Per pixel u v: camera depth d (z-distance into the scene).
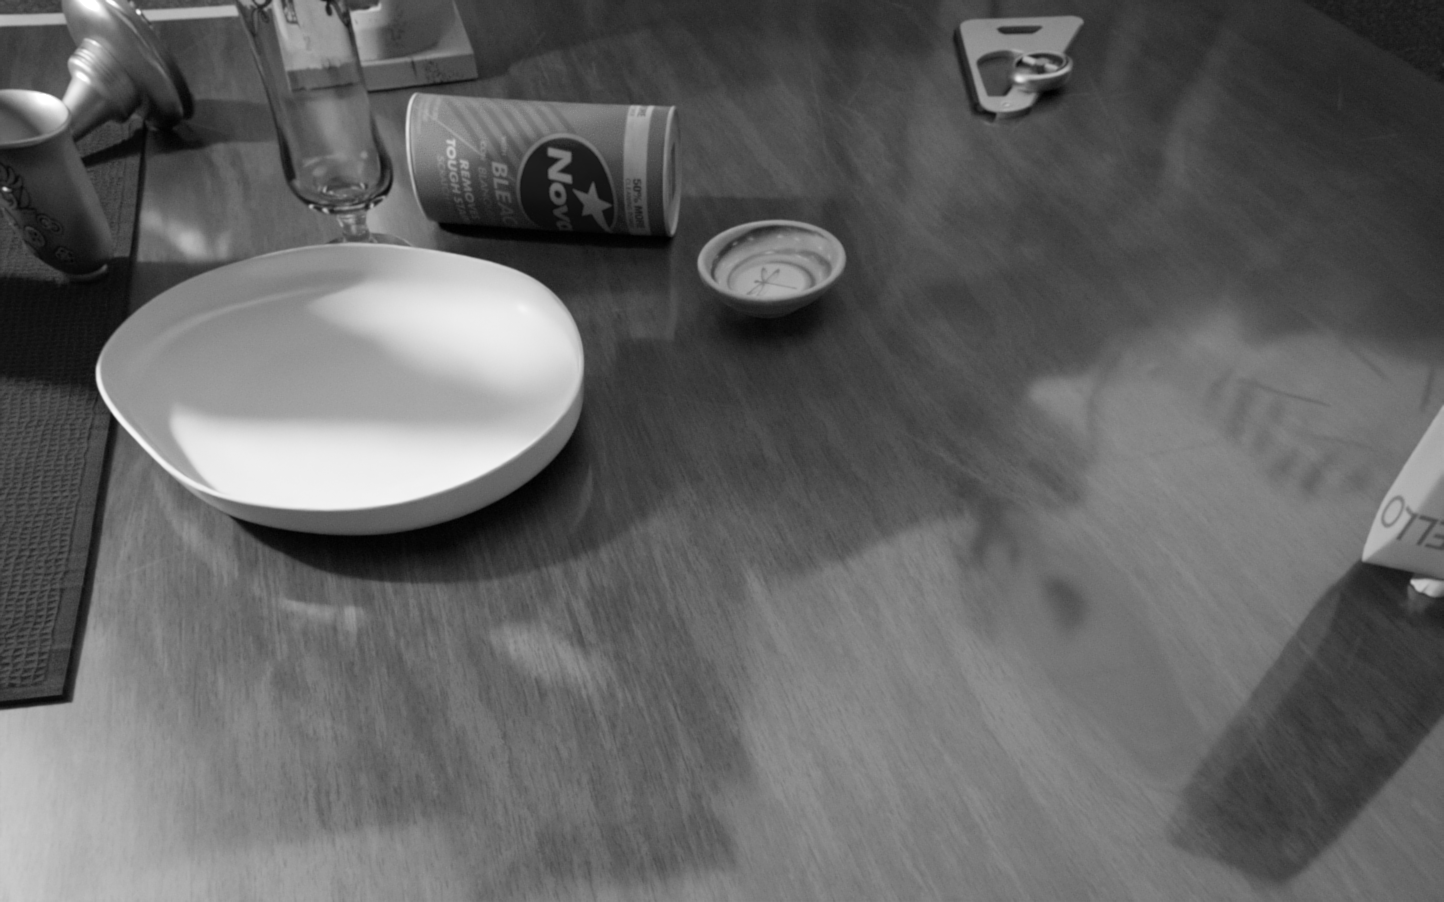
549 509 0.608
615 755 0.495
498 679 0.529
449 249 0.781
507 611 0.559
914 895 0.441
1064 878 0.443
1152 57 0.881
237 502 0.568
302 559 0.588
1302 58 0.855
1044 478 0.601
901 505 0.596
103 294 0.743
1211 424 0.618
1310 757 0.475
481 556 0.586
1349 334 0.656
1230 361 0.651
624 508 0.606
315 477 0.619
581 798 0.481
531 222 0.772
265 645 0.549
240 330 0.700
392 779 0.492
